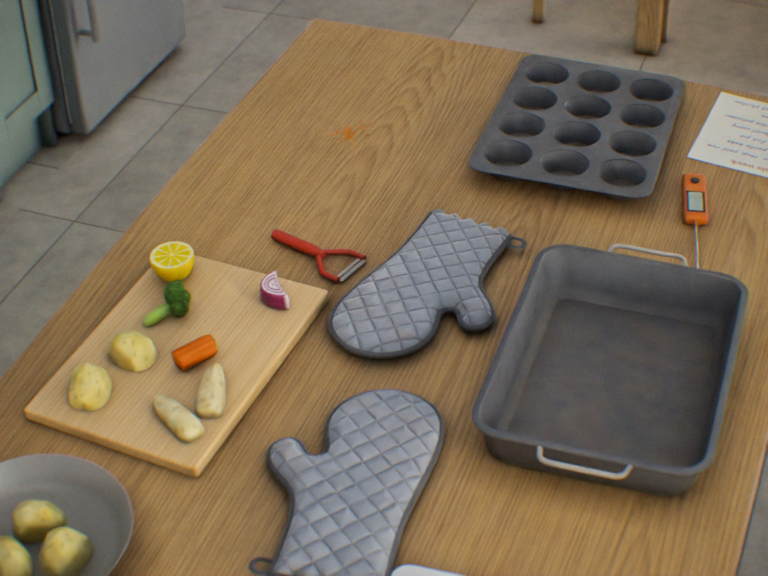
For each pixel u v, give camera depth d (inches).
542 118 78.88
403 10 169.50
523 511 56.83
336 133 80.42
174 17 158.16
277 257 71.15
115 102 149.54
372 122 81.33
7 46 132.92
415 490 57.06
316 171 77.36
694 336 65.17
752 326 65.72
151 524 56.74
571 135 78.87
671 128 77.80
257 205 74.90
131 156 144.78
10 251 132.02
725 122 80.53
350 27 91.00
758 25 165.27
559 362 64.02
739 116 81.06
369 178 76.65
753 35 163.17
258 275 68.85
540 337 65.42
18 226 135.32
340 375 63.87
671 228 72.24
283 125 81.37
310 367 64.37
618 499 57.15
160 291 68.05
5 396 63.18
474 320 65.37
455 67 86.32
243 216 74.12
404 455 58.17
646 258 70.24
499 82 84.71
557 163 76.53
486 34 163.96
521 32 164.21
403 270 68.25
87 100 143.73
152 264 67.47
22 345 120.75
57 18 136.80
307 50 88.64
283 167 77.79
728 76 155.18
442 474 58.69
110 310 68.08
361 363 64.49
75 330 66.91
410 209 74.19
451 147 78.95
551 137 77.24
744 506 56.47
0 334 122.03
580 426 60.61
